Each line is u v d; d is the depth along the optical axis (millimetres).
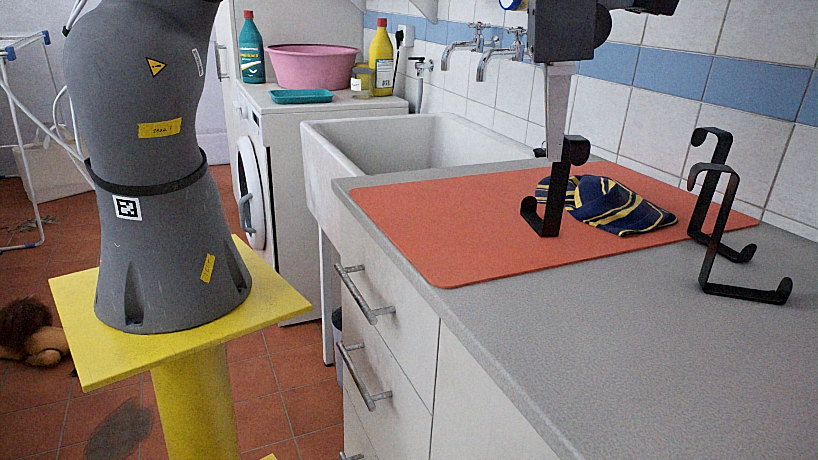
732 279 624
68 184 3087
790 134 747
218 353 901
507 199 830
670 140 929
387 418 827
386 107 1800
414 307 655
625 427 400
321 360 1834
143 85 628
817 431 404
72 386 1671
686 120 894
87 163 713
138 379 1711
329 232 1327
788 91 740
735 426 406
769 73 760
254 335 1950
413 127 1586
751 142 798
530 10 595
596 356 479
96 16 632
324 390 1698
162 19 666
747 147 805
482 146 1406
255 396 1661
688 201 855
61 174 3044
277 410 1609
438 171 959
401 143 1590
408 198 817
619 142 1038
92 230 2711
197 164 732
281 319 817
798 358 488
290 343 1915
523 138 1324
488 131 1425
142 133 650
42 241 2519
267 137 1674
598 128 1083
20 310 1731
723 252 680
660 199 858
